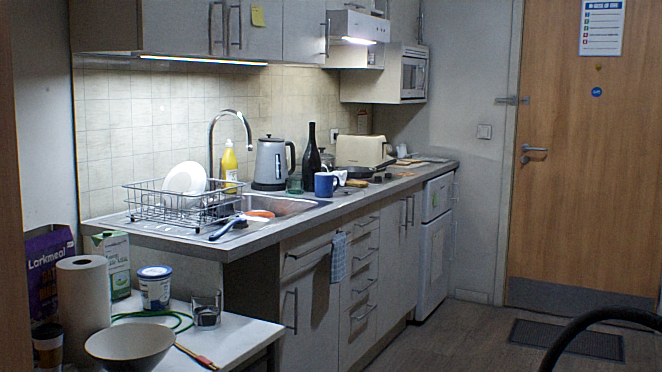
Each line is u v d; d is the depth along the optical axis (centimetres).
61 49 181.0
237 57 209.8
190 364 133.6
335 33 263.0
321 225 221.0
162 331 132.9
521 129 352.5
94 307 129.7
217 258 167.2
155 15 172.7
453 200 378.3
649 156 322.3
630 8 316.4
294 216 207.1
